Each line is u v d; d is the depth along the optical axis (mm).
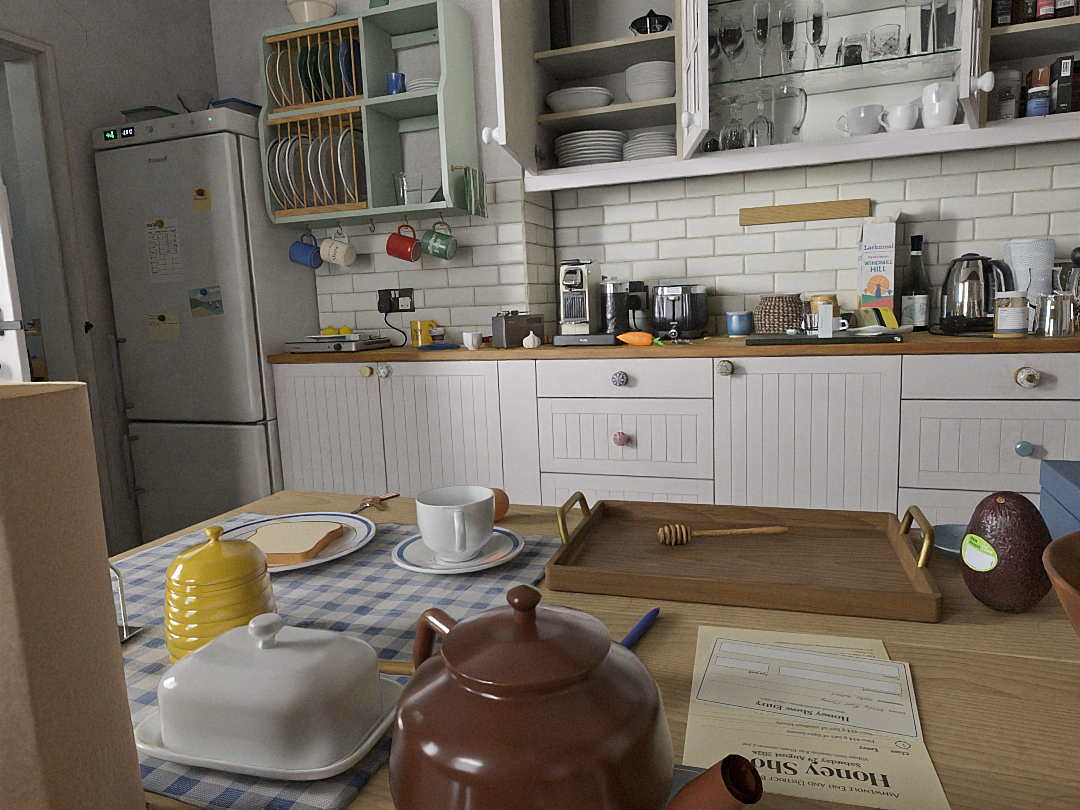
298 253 2500
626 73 2286
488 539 786
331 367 2409
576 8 2526
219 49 3066
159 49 2810
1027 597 600
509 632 346
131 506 2709
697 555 783
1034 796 403
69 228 2466
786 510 871
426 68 2444
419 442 2337
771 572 727
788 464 1955
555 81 2541
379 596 716
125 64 2669
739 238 2461
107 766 363
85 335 2524
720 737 468
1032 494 1769
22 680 321
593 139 2320
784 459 1956
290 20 2931
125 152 2443
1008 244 2024
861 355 1858
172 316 2480
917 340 1863
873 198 2305
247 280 2388
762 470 1982
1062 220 2145
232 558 587
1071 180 2122
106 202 2505
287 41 2390
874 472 1884
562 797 297
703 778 271
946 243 2257
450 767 306
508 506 954
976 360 1766
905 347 1797
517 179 2389
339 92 2430
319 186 2398
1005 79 1977
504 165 2401
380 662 569
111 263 2538
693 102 1977
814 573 720
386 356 2308
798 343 1886
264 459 2472
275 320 2519
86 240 2530
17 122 2471
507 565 788
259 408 2447
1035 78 1955
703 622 635
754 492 1997
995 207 2197
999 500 609
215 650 480
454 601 695
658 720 337
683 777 423
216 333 2426
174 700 455
